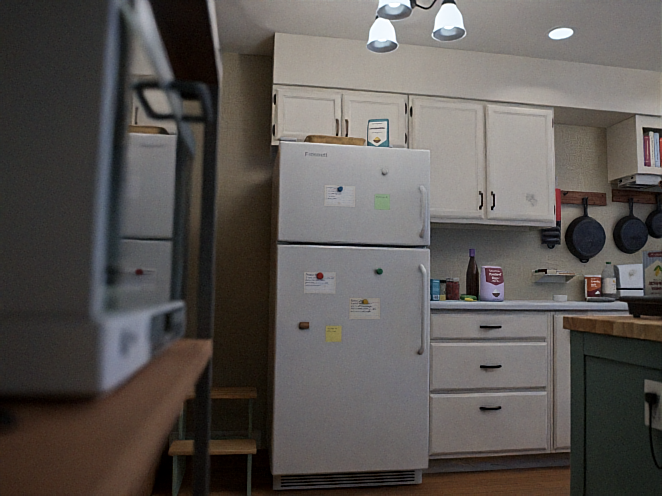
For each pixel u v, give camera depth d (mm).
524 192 3239
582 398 1582
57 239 334
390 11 2069
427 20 2885
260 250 3277
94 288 336
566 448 2858
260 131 3330
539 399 2838
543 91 3299
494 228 3525
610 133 3675
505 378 2816
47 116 338
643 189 3738
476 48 3210
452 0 2159
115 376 354
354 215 2587
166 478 2652
